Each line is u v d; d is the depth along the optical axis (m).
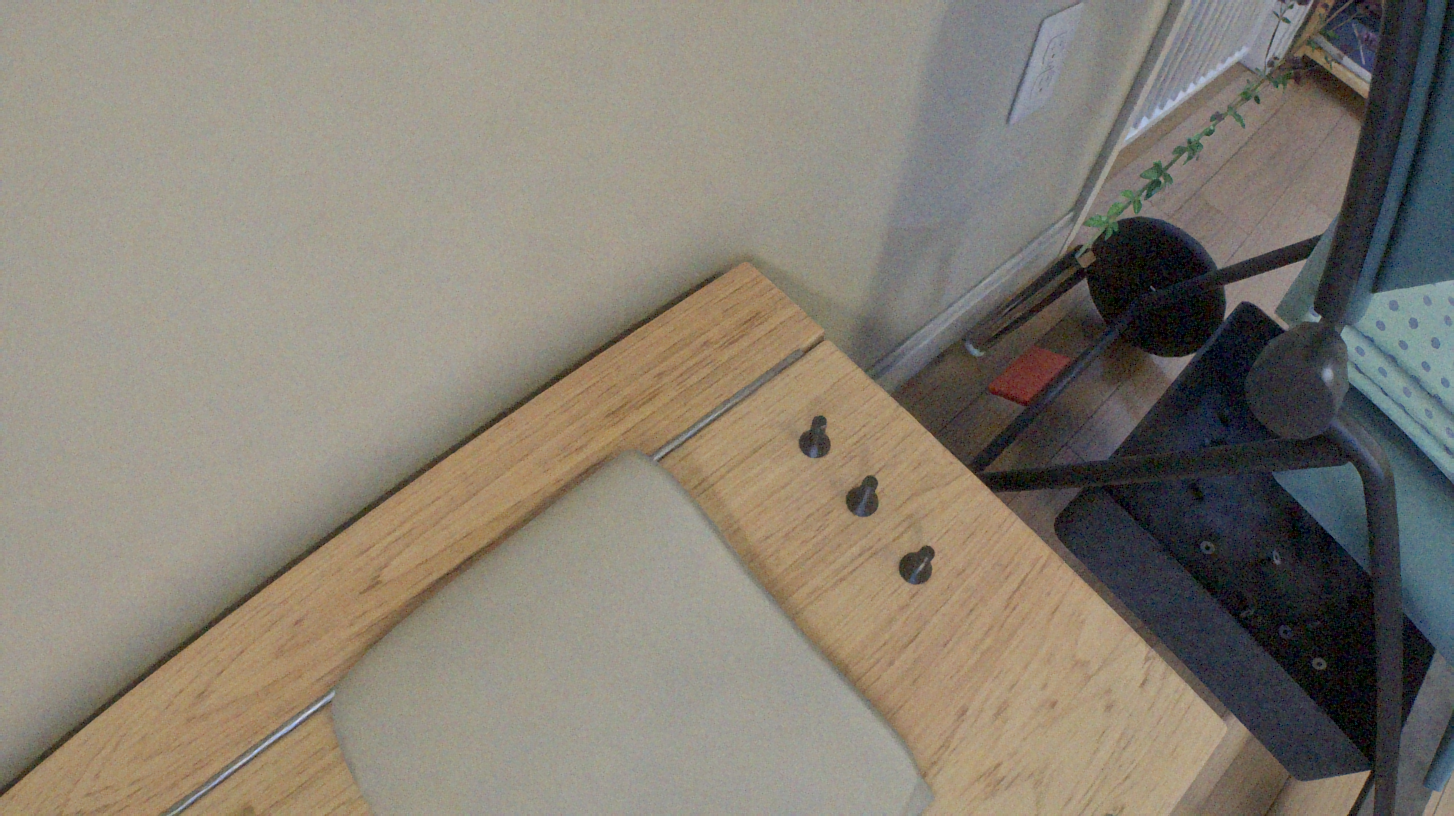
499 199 0.312
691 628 0.321
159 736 0.293
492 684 0.284
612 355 0.418
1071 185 0.924
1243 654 0.565
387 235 0.281
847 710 0.315
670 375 0.413
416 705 0.274
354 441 0.349
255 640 0.324
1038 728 0.321
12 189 0.153
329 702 0.314
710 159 0.395
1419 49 0.243
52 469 0.221
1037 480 0.636
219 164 0.206
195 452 0.275
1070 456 0.917
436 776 0.260
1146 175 0.647
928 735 0.319
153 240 0.204
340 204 0.254
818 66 0.397
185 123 0.188
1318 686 0.628
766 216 0.476
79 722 0.309
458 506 0.368
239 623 0.328
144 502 0.268
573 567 0.316
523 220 0.332
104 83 0.159
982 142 0.627
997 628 0.346
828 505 0.377
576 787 0.278
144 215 0.196
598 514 0.333
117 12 0.148
